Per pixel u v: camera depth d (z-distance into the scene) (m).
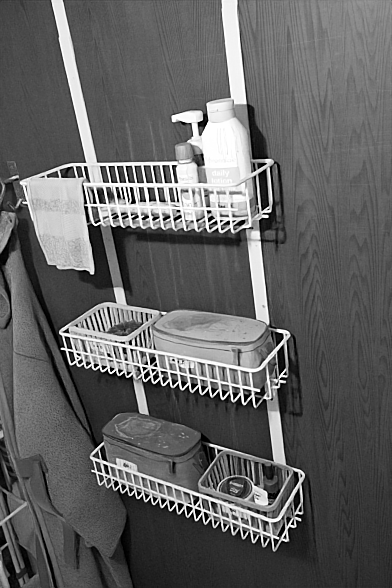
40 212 0.946
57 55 0.975
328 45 0.741
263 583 1.215
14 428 1.191
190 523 1.272
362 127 0.756
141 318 1.111
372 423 0.922
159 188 0.968
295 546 1.123
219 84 0.839
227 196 0.751
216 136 0.777
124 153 0.979
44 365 1.171
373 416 0.916
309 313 0.905
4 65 1.047
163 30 0.855
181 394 1.132
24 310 1.134
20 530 2.124
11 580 2.535
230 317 0.938
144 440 1.098
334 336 0.897
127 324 1.060
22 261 1.136
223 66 0.826
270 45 0.780
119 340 0.984
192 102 0.873
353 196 0.797
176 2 0.828
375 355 0.873
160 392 1.163
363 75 0.733
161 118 0.913
